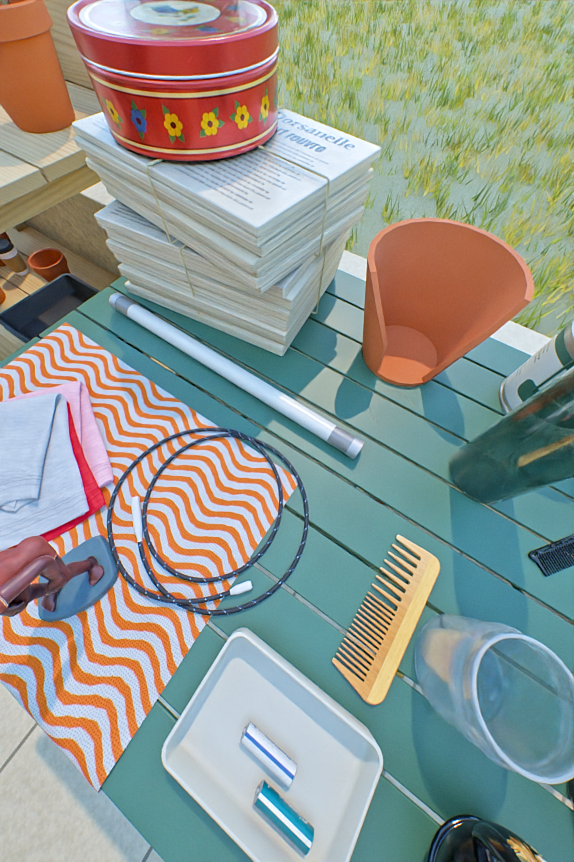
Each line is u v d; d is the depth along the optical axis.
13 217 0.487
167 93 0.265
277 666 0.284
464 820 0.242
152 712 0.269
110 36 0.242
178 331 0.444
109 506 0.343
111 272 1.181
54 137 0.483
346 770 0.254
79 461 0.349
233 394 0.424
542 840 0.242
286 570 0.325
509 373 0.456
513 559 0.337
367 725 0.270
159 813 0.242
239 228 0.286
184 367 0.442
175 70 0.253
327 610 0.309
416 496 0.366
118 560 0.319
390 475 0.377
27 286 1.099
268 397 0.398
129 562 0.322
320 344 0.471
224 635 0.886
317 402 0.422
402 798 0.250
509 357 0.471
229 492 0.360
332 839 0.234
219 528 0.341
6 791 0.731
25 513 0.326
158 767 0.254
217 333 0.474
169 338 0.442
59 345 0.453
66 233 1.150
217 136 0.297
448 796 0.251
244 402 0.418
